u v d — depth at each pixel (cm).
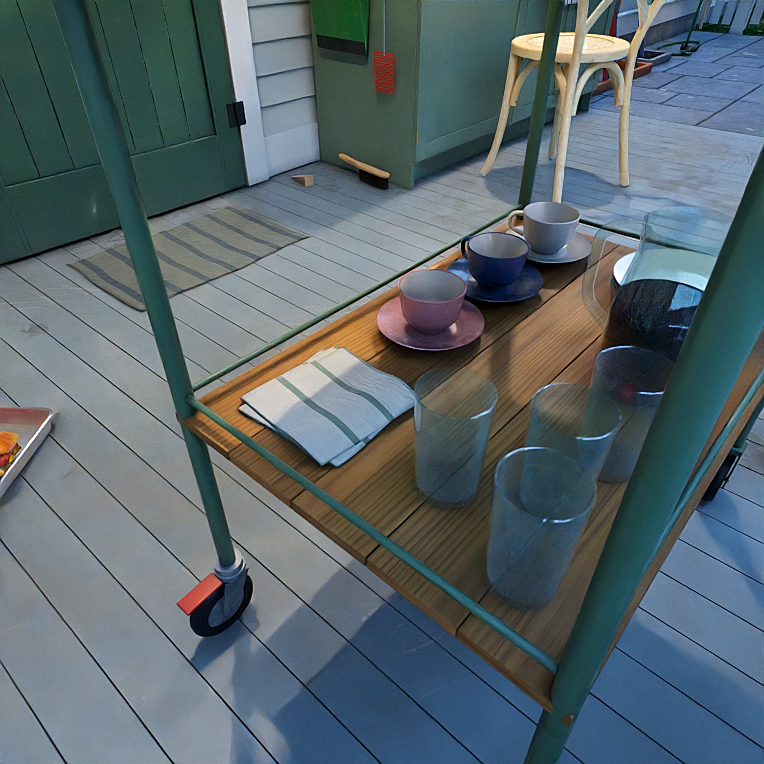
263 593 91.2
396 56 202.5
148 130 189.1
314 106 238.5
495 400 65.7
